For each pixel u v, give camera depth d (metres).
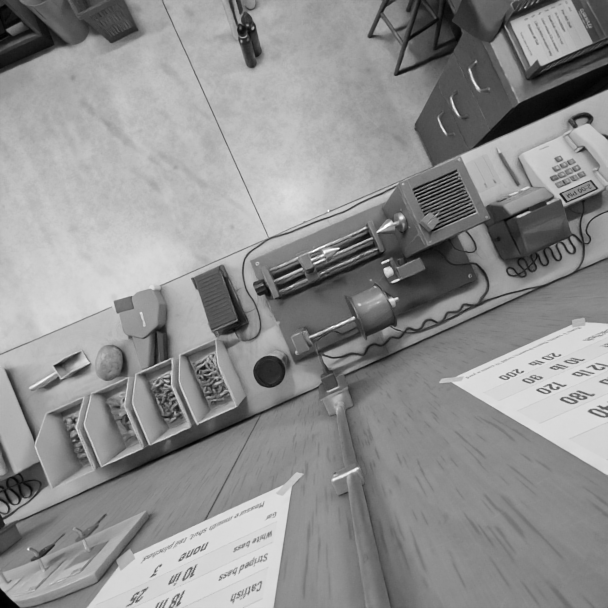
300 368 0.870
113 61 1.827
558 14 1.061
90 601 0.371
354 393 0.692
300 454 0.509
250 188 1.801
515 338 0.598
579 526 0.217
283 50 1.834
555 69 1.061
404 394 0.567
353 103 1.823
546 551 0.211
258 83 1.825
